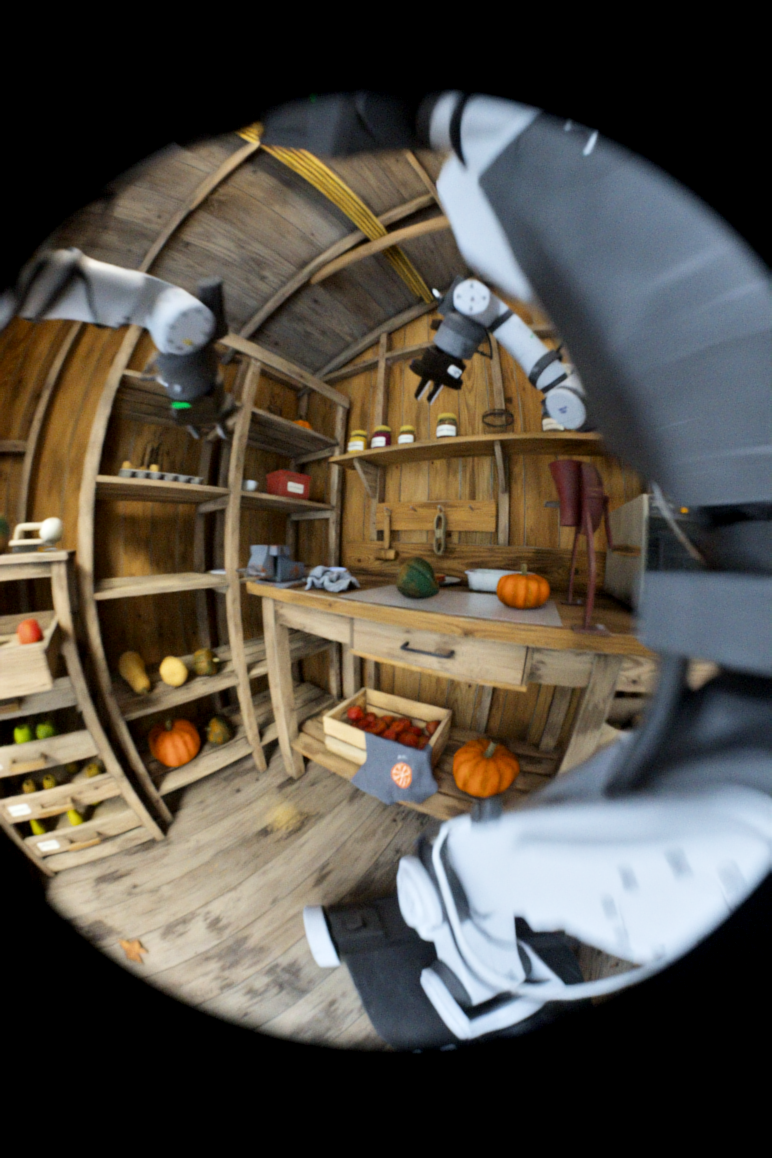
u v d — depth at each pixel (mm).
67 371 320
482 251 76
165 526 931
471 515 1022
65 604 323
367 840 651
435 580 668
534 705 992
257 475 1350
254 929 208
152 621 889
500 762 675
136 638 813
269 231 427
